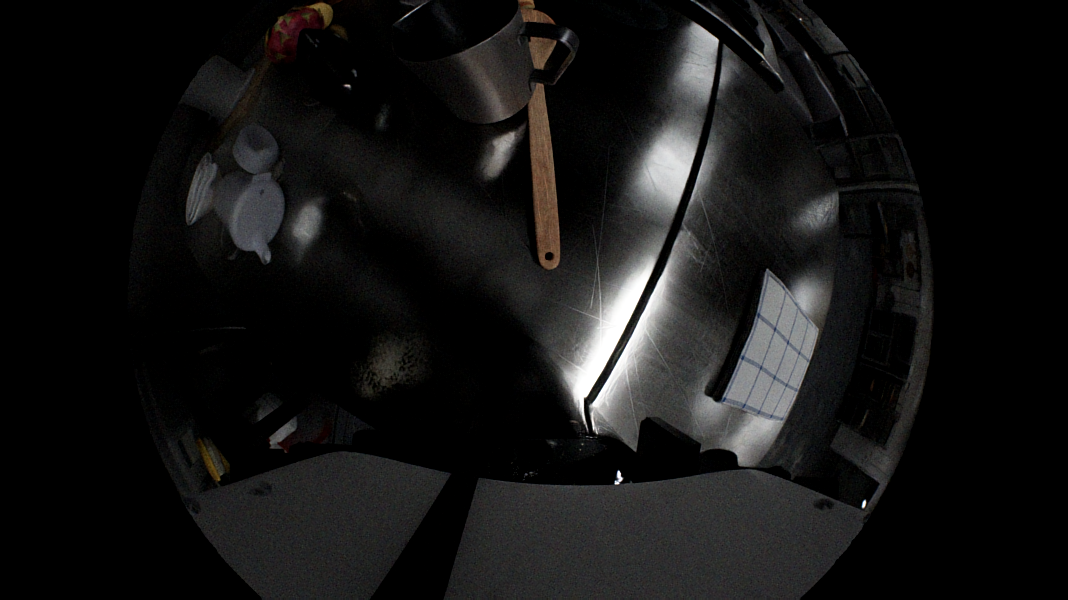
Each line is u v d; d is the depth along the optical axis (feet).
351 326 0.686
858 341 5.027
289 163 0.591
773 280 0.747
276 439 1.787
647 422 0.312
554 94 0.656
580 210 0.706
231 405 1.841
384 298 0.687
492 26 0.426
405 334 0.704
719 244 0.757
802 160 0.765
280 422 1.515
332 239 0.650
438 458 0.284
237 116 0.438
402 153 0.642
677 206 0.729
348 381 0.703
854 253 4.343
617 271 0.735
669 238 0.759
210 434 0.617
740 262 0.774
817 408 4.795
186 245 0.779
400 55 0.342
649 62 0.658
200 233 0.528
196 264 1.016
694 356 0.794
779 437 4.550
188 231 0.493
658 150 0.703
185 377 0.638
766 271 0.741
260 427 1.240
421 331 0.707
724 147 0.719
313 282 0.658
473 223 0.686
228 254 0.588
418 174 0.655
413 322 0.702
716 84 0.693
